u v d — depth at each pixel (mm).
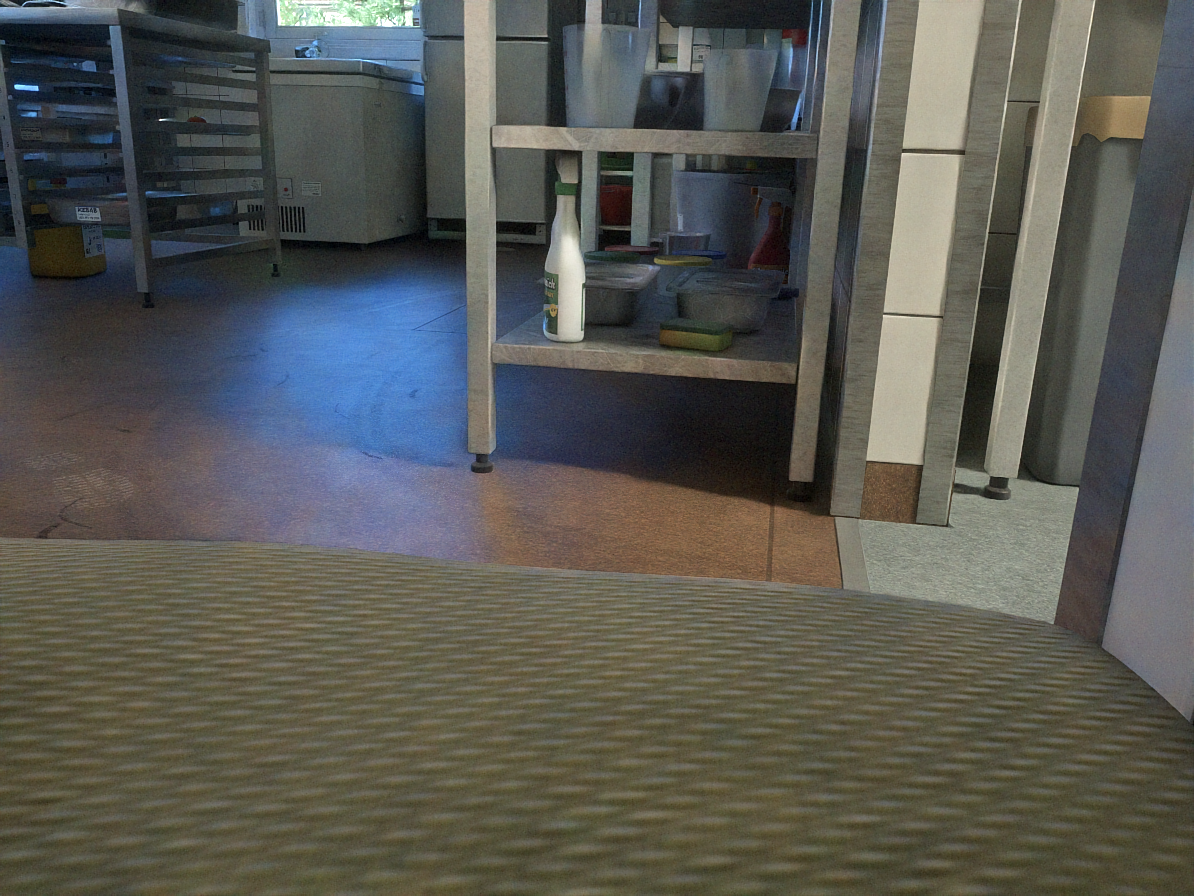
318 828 124
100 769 137
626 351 1398
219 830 124
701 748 142
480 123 1340
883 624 193
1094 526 284
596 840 122
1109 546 271
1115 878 121
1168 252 247
